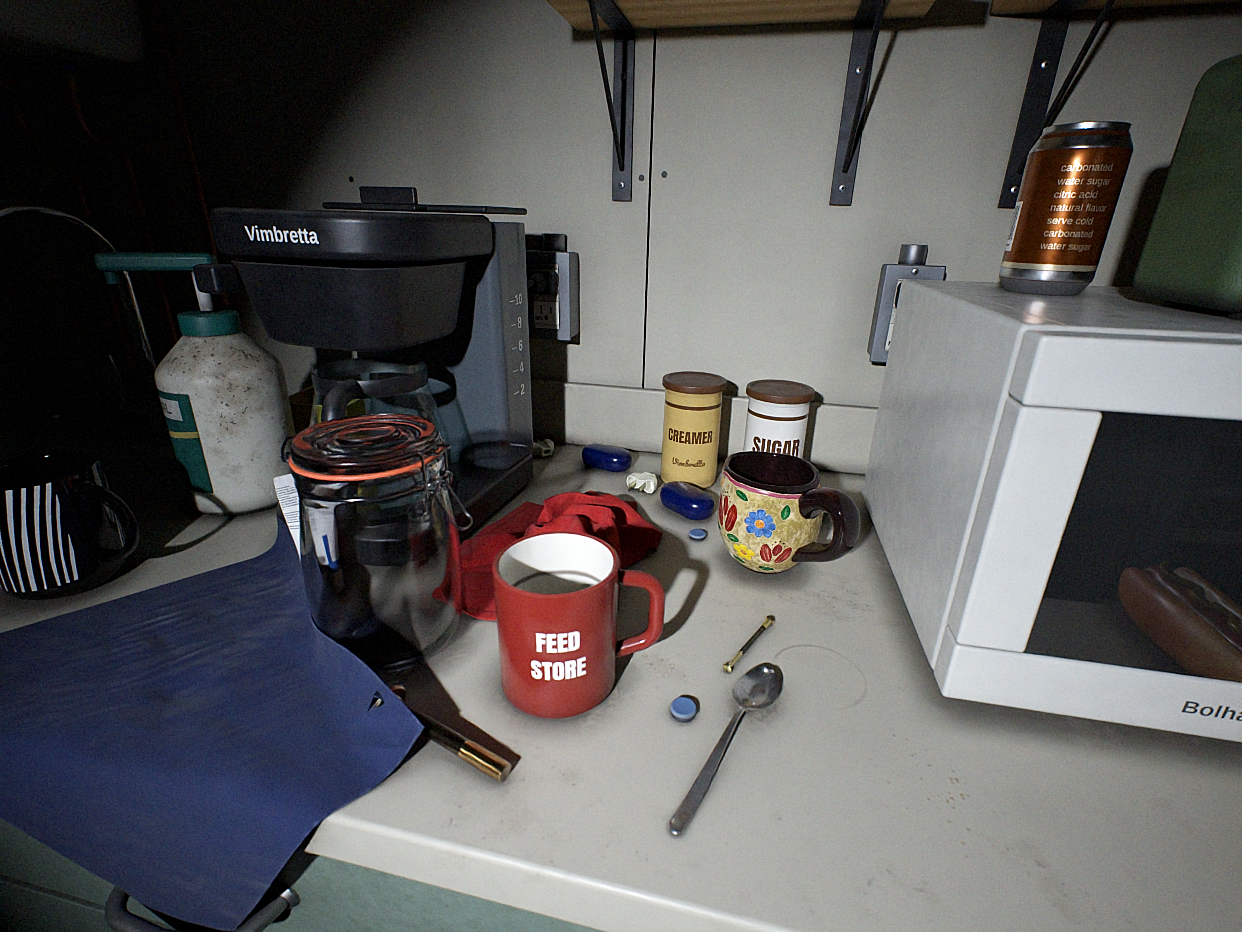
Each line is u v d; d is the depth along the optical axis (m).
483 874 0.312
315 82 0.780
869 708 0.407
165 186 0.881
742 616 0.498
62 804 0.364
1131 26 0.587
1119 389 0.312
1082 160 0.442
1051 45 0.601
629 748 0.371
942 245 0.687
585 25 0.666
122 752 0.357
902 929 0.280
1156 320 0.358
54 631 0.458
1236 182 0.349
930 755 0.372
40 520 0.466
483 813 0.328
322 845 0.335
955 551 0.398
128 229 0.921
